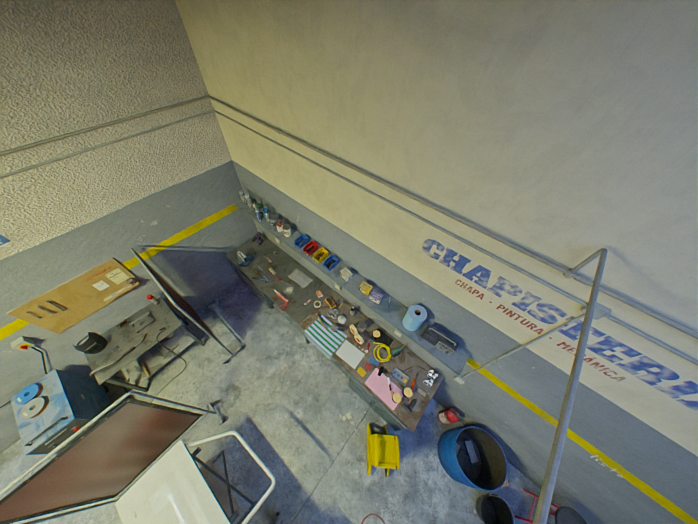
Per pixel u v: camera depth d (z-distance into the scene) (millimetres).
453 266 1752
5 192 1939
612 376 1436
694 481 1485
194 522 2063
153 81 2244
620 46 760
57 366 2967
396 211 1809
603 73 812
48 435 2474
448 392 3036
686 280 976
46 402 2636
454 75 1086
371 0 1128
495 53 957
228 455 3052
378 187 1787
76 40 1806
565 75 870
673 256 960
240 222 3922
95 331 3090
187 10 2044
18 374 2696
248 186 3407
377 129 1507
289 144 2199
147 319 3239
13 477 2882
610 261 1108
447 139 1267
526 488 2922
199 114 2651
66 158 2090
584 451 1993
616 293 1138
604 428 1710
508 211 1276
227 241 3930
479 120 1124
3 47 1606
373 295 2499
